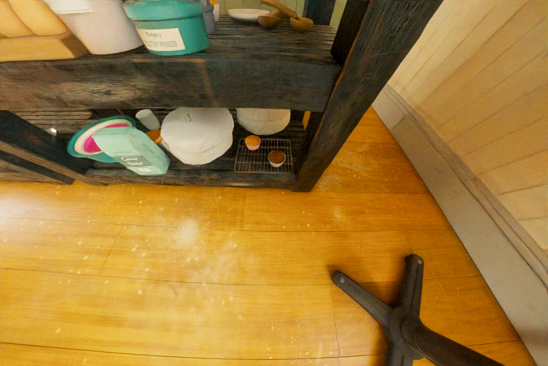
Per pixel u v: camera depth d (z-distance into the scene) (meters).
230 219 0.516
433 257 0.463
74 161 0.451
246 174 0.507
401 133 0.766
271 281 0.417
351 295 0.373
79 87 0.204
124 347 0.319
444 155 0.560
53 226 0.465
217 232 0.488
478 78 0.459
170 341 0.332
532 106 0.351
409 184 0.632
